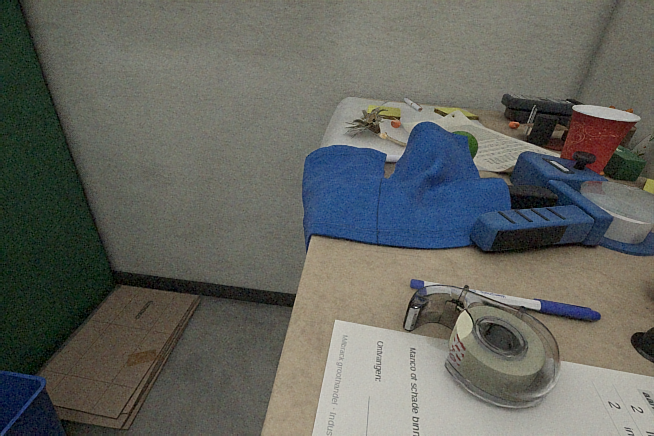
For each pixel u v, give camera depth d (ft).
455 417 0.639
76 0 3.001
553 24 2.724
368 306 0.873
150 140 3.655
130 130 3.617
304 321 0.816
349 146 1.731
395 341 0.782
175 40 3.095
